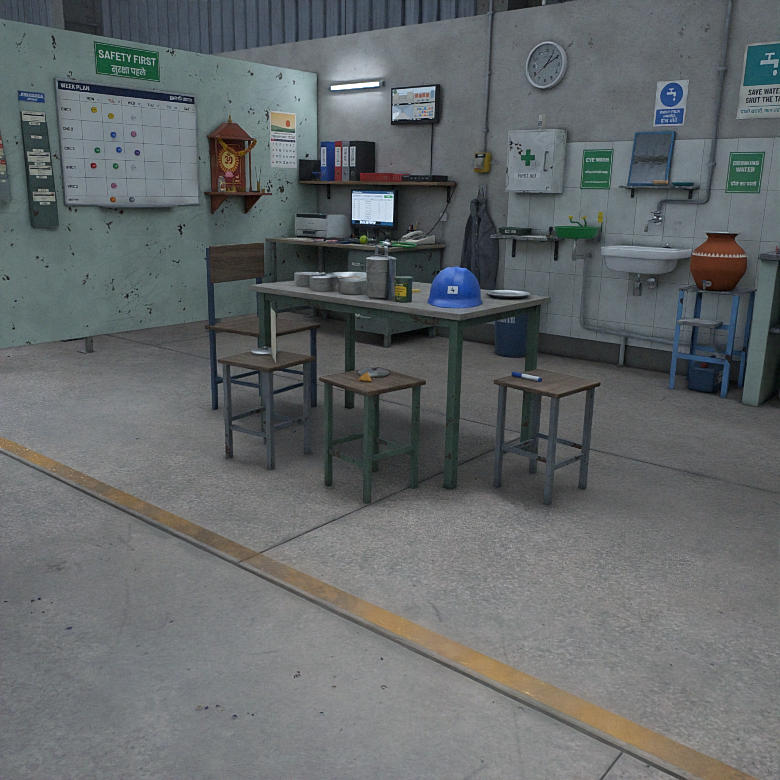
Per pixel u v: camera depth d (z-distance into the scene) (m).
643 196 5.134
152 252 5.798
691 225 4.972
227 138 6.017
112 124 5.370
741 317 4.880
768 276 4.294
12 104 4.856
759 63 4.567
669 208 5.041
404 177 6.054
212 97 5.966
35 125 4.975
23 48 4.849
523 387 2.972
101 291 5.536
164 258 5.886
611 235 5.322
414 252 5.951
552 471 2.970
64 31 5.023
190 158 5.895
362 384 2.952
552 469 2.967
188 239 6.021
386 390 2.910
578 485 3.176
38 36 4.905
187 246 6.025
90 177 5.314
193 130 5.873
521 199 5.708
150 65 5.522
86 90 5.188
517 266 5.830
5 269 4.997
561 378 3.105
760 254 4.272
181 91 5.752
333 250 6.906
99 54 5.224
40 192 5.034
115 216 5.519
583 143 5.331
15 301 5.081
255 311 6.667
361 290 3.396
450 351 3.011
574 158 5.391
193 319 6.187
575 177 5.412
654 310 5.225
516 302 3.246
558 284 5.641
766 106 4.584
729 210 4.812
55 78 5.015
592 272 5.458
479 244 5.892
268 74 6.338
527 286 5.806
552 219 5.579
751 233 4.755
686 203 4.946
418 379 3.046
